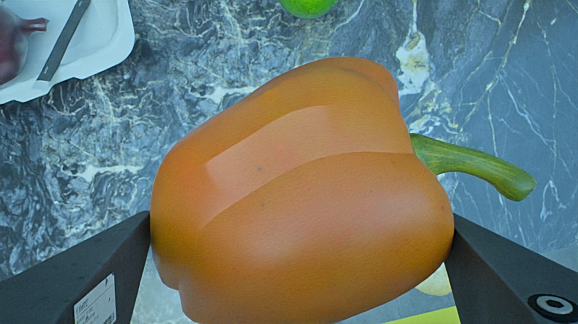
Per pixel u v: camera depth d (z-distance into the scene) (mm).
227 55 410
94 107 414
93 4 419
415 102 398
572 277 92
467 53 398
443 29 400
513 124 391
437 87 397
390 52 402
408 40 401
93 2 420
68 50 418
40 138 415
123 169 409
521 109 392
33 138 416
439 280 370
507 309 89
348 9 406
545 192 386
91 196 409
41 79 370
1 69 372
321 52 405
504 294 90
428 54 400
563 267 96
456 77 397
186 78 411
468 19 400
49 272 97
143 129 410
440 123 395
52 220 410
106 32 417
